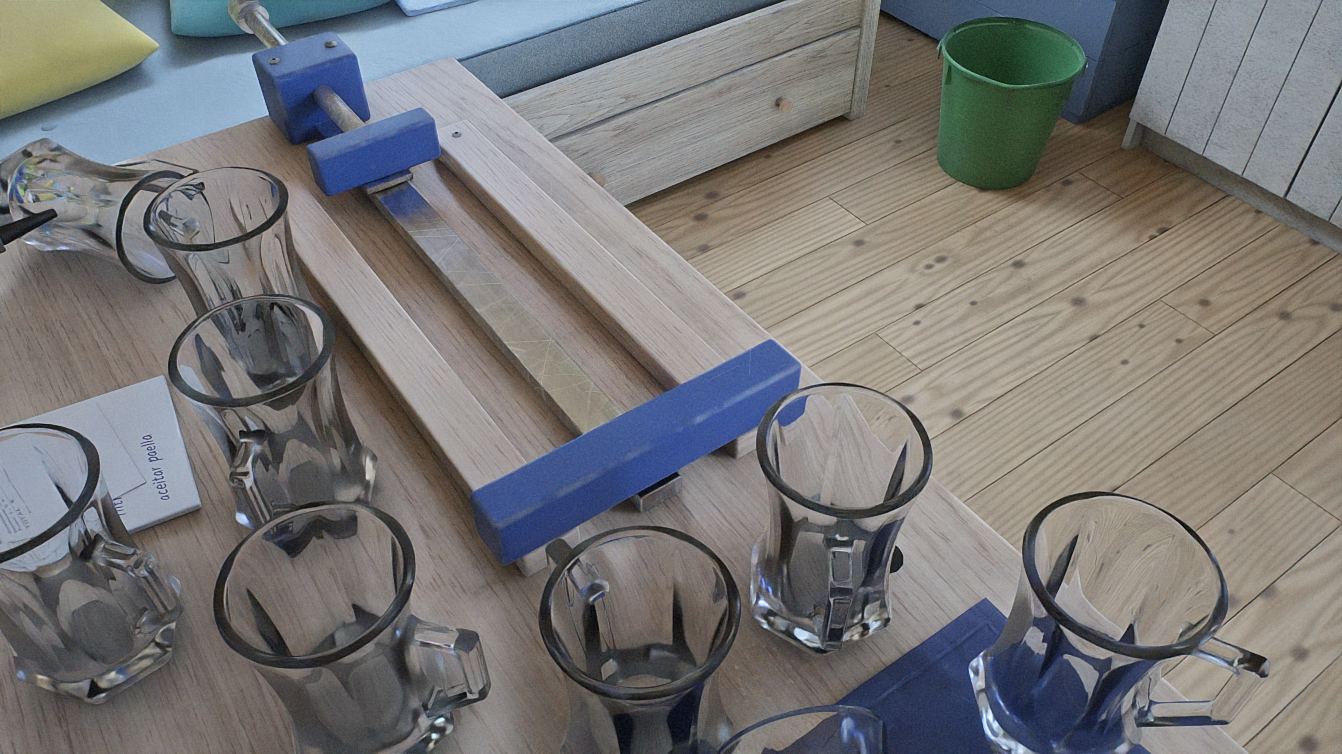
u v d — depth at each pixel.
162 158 0.711
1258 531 1.571
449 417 0.521
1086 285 1.971
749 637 0.452
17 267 0.629
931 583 0.471
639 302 0.582
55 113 1.614
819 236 2.078
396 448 0.528
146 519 0.492
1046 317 1.908
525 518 0.444
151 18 1.834
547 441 0.531
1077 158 2.270
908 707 0.428
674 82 2.003
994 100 2.022
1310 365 1.820
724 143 2.175
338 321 0.595
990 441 1.697
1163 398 1.765
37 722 0.425
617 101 1.947
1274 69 1.933
